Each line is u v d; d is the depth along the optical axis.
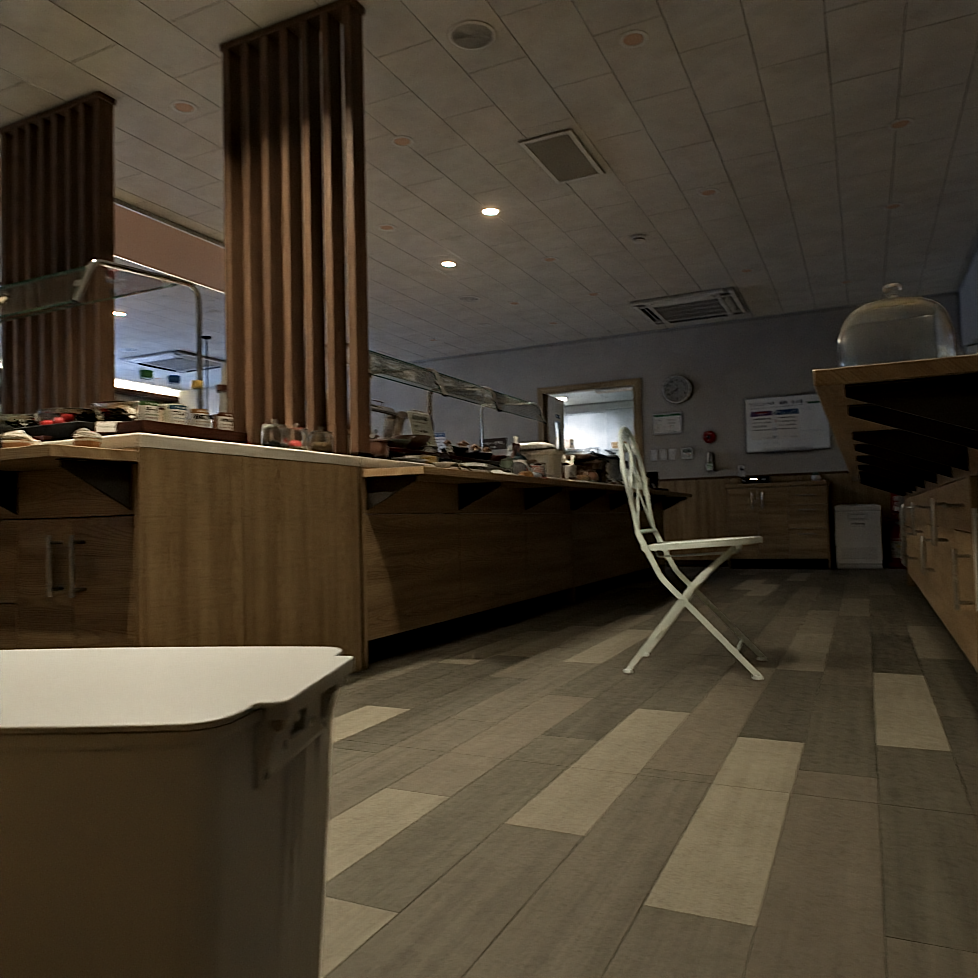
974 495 2.100
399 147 4.300
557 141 4.268
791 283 7.026
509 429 9.402
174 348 8.959
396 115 3.962
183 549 2.179
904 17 3.278
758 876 1.179
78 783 0.387
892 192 5.073
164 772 0.386
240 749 0.414
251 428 3.218
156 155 4.322
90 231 3.722
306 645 2.637
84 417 2.597
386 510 3.111
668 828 1.369
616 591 5.795
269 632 2.478
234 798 0.409
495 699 2.390
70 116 3.759
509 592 4.144
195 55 3.417
